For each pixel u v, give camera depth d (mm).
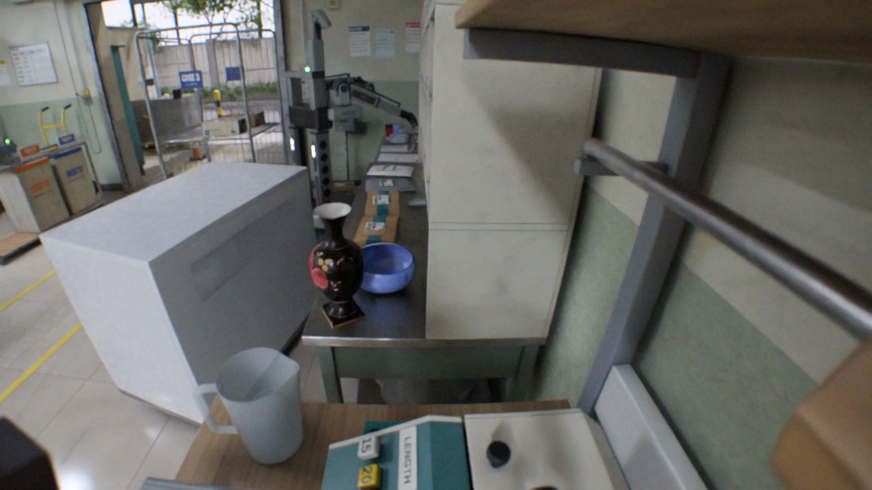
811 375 255
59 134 3803
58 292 2216
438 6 560
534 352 914
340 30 3464
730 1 112
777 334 293
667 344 460
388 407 647
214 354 1256
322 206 851
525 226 741
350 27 3453
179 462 1271
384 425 529
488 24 296
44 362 1645
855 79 219
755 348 317
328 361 917
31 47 3328
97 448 1270
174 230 1131
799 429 104
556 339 866
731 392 342
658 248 434
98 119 3751
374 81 3699
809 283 146
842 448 85
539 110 637
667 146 400
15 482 99
